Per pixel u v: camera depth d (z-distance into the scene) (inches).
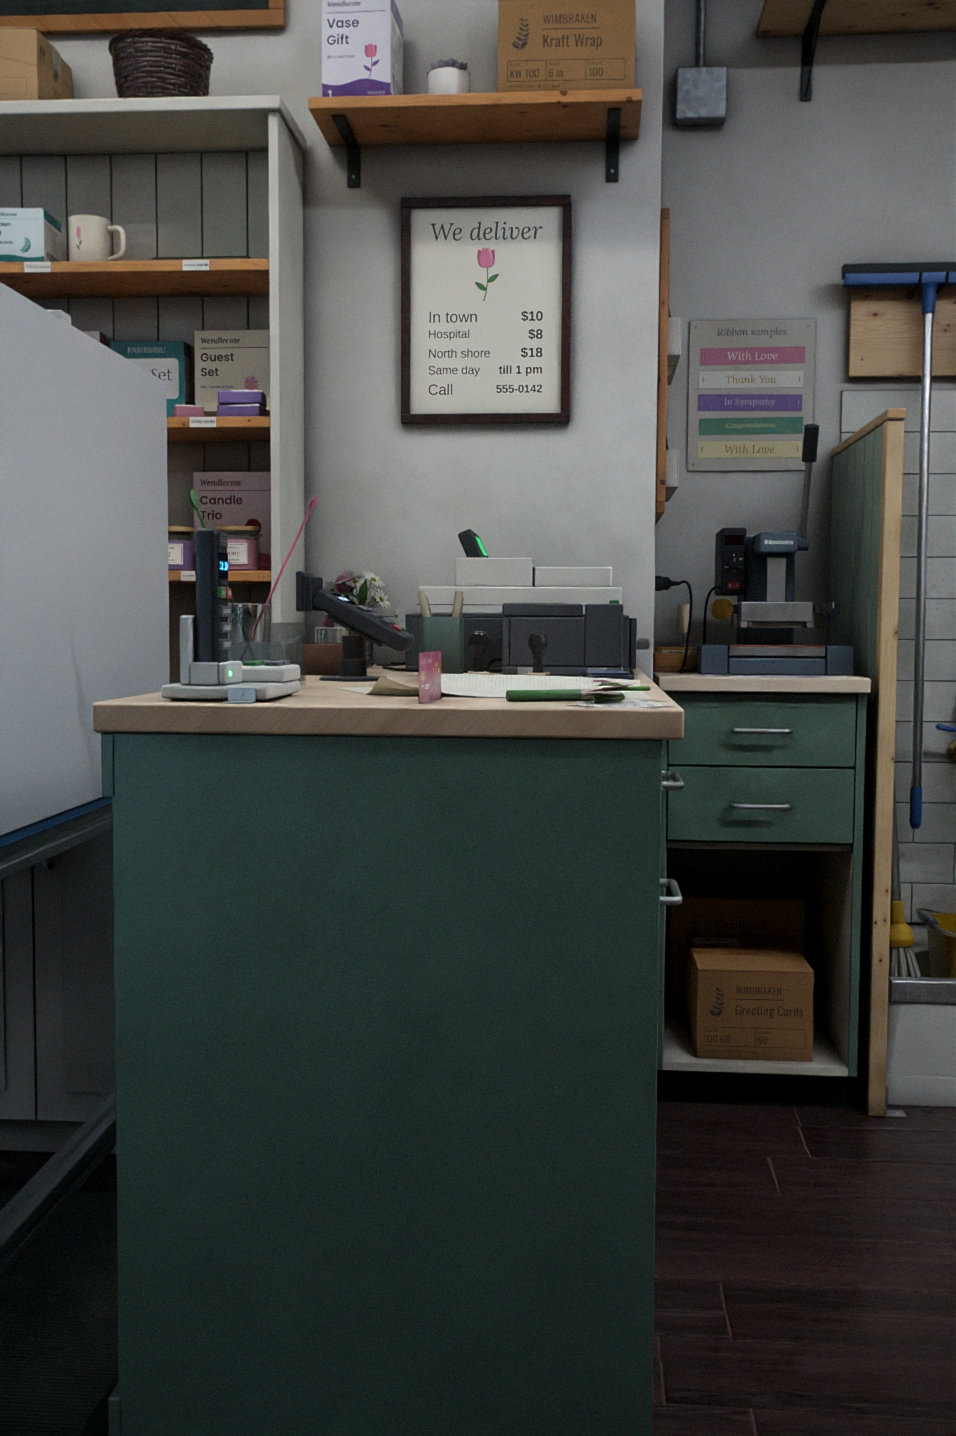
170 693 56.68
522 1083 55.69
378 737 55.17
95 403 76.97
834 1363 72.77
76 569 74.20
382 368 106.35
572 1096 55.56
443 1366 56.83
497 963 55.43
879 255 127.60
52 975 97.32
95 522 77.13
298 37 105.08
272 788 55.68
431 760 55.05
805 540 113.13
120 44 98.25
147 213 105.98
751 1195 93.87
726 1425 67.09
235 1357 57.56
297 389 104.05
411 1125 56.21
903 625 129.52
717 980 109.96
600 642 83.17
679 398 130.03
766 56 127.17
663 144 128.50
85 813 76.69
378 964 55.84
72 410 73.39
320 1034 56.25
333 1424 57.41
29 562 67.67
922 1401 69.34
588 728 54.28
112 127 100.25
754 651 111.39
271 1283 57.19
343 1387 57.26
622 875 54.74
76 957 96.95
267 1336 57.37
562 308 104.15
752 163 127.95
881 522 106.35
